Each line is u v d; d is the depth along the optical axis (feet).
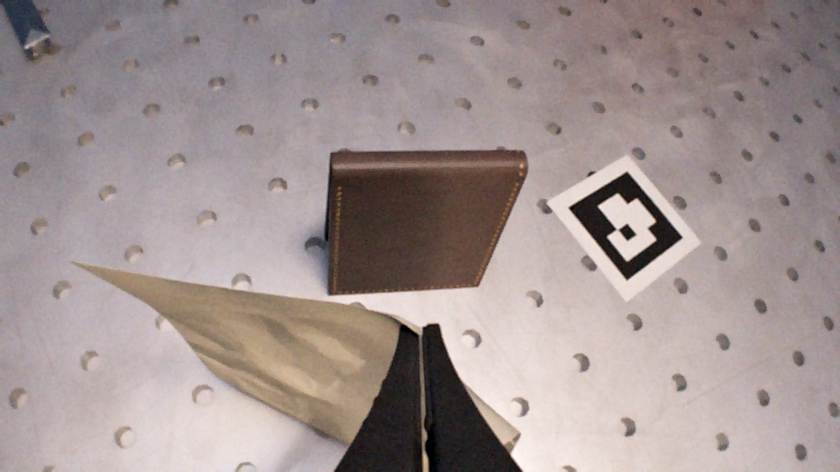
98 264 1.112
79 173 1.192
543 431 1.125
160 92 1.323
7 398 0.955
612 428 1.151
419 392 0.392
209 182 1.241
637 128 1.535
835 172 1.633
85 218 1.150
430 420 0.352
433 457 0.339
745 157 1.607
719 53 1.767
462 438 0.325
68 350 1.023
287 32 1.472
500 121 1.457
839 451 1.207
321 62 1.444
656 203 1.430
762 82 1.780
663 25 1.771
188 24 1.433
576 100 1.539
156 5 1.447
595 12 1.730
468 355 1.171
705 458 1.151
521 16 1.654
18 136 1.203
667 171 1.486
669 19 1.796
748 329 1.315
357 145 1.350
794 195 1.546
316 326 0.621
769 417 1.219
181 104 1.318
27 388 0.973
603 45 1.665
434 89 1.466
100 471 0.939
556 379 1.179
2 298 1.036
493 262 1.275
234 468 0.994
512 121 1.464
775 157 1.600
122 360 1.039
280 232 1.219
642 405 1.184
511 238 1.310
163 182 1.221
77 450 0.946
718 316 1.316
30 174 1.168
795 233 1.482
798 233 1.484
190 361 1.065
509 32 1.613
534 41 1.615
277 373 0.819
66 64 1.314
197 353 0.866
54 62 1.311
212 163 1.263
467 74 1.510
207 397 1.078
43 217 1.131
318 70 1.431
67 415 0.969
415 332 0.506
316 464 1.025
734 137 1.599
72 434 0.956
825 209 1.550
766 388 1.251
